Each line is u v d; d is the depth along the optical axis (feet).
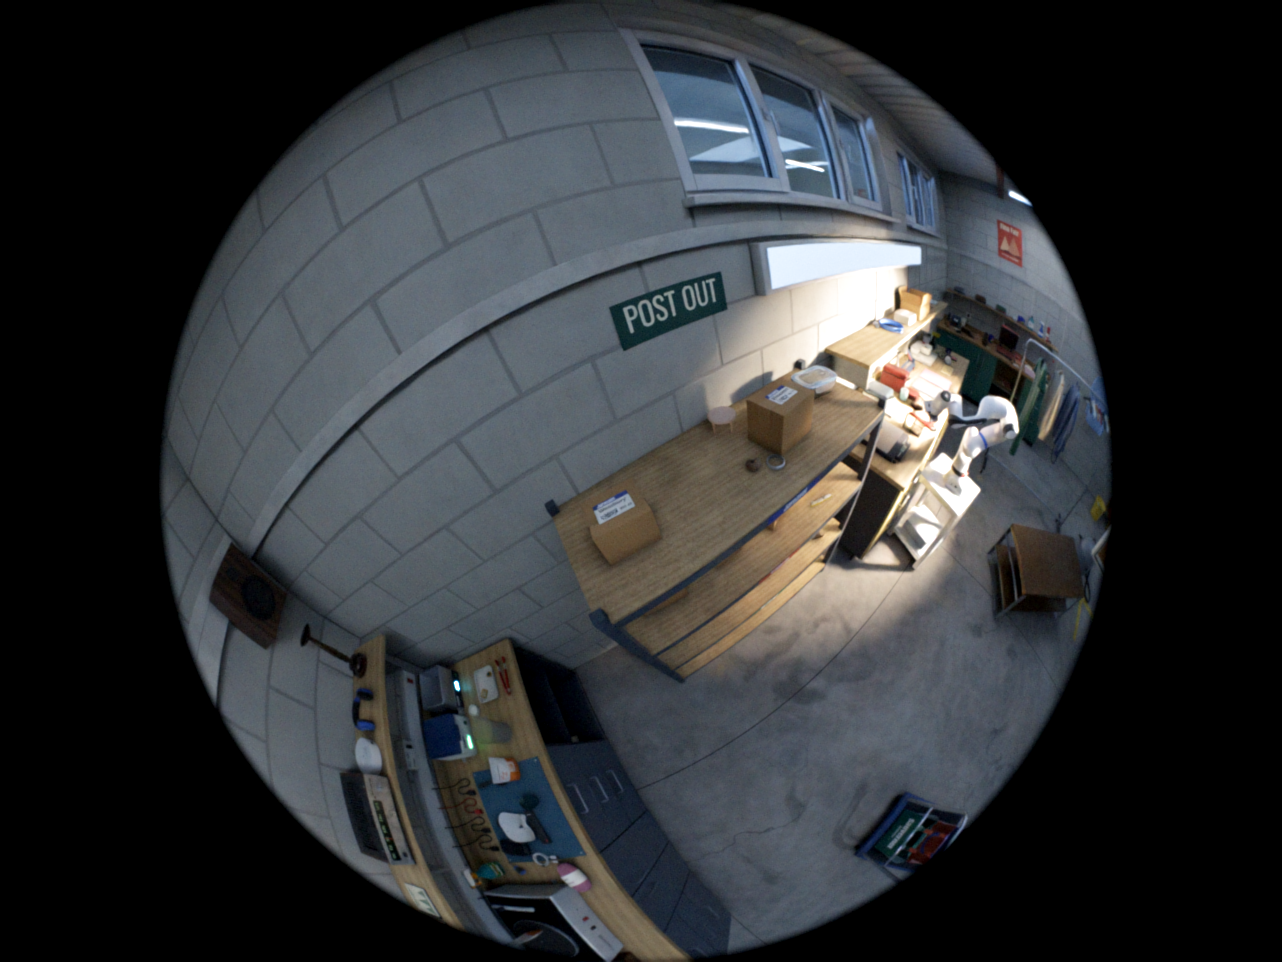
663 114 1.370
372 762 1.163
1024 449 4.337
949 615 3.632
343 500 1.932
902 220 3.132
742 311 2.984
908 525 5.051
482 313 1.820
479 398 2.262
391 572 2.592
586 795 2.469
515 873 1.052
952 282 5.760
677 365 3.025
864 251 3.002
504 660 3.632
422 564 2.773
